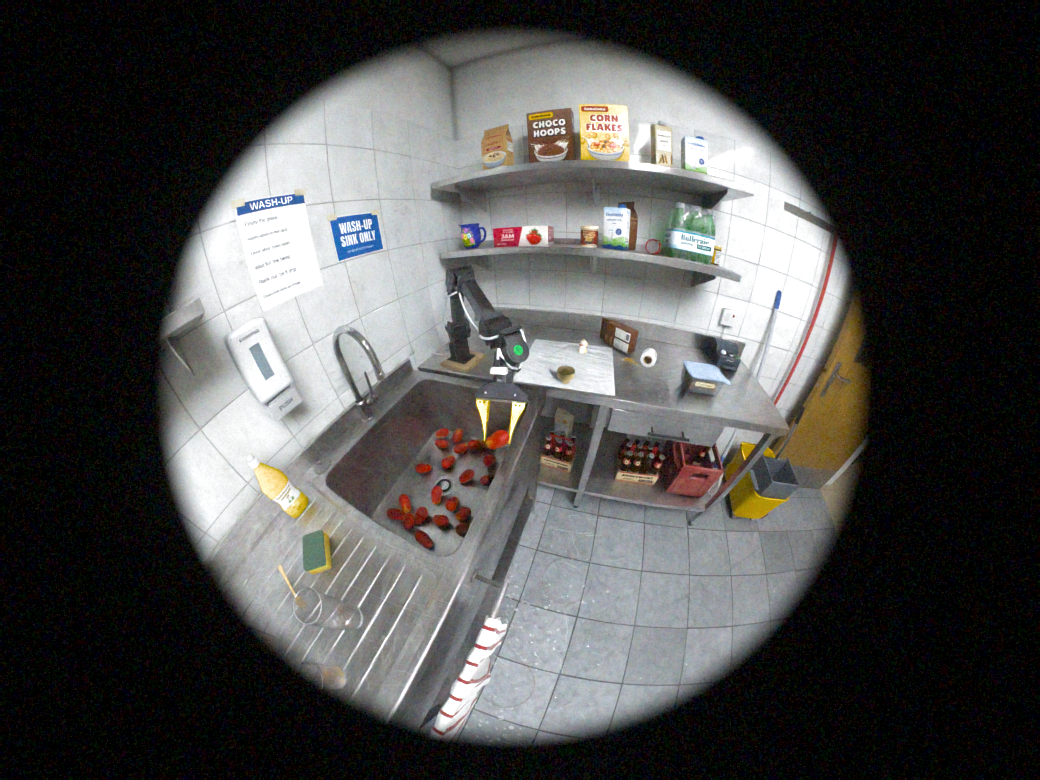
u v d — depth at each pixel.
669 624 0.686
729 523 1.034
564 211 0.959
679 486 1.052
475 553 0.413
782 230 0.552
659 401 0.756
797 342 0.771
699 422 0.710
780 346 0.840
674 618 0.703
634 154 0.684
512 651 0.704
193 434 0.239
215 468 0.289
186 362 0.204
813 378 0.792
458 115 0.759
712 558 0.899
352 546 0.406
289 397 0.442
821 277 0.531
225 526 0.285
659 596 0.822
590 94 0.557
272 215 0.328
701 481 0.979
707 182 0.479
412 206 0.786
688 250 0.696
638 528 1.170
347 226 0.558
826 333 0.637
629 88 0.479
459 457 0.967
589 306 1.201
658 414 0.751
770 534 0.861
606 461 1.355
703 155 0.462
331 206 0.480
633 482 1.206
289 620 0.224
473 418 0.989
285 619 0.222
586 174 0.701
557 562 1.077
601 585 0.940
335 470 0.593
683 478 1.007
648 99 0.486
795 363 0.790
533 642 0.737
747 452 1.153
